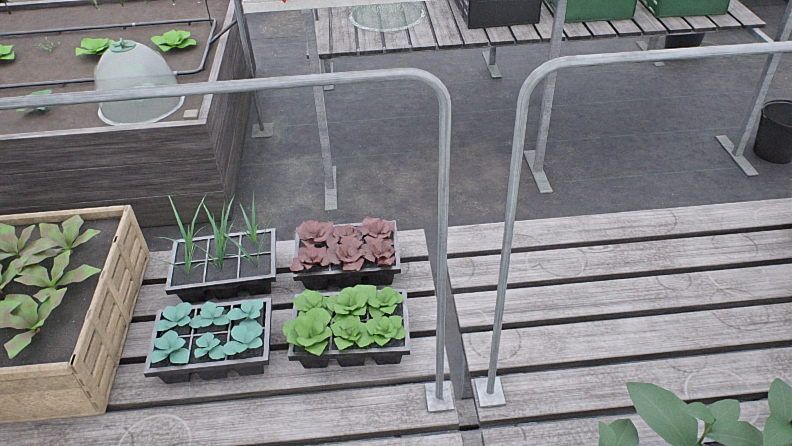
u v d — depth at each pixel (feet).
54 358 3.060
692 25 8.394
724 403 2.379
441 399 3.210
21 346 3.004
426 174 8.997
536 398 3.218
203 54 8.912
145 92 1.955
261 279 3.643
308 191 8.790
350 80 1.989
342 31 8.565
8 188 7.712
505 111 10.185
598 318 3.645
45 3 10.330
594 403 3.185
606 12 8.490
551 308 3.660
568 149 9.347
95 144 7.420
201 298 3.744
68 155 7.484
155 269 3.999
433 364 3.394
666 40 11.389
